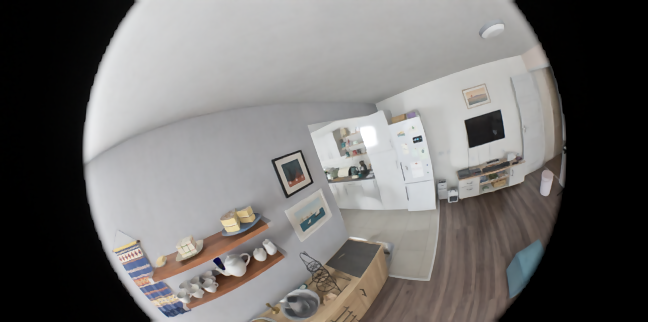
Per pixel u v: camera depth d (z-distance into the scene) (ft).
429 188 6.569
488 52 1.909
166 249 0.977
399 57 2.905
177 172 1.692
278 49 1.651
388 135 7.852
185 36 0.570
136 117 0.721
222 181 2.393
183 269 0.763
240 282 1.465
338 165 13.572
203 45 0.862
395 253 5.156
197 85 1.409
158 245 0.859
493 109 3.895
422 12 1.112
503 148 3.740
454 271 2.326
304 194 3.811
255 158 3.058
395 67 3.589
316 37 1.655
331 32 1.615
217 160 2.402
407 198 7.477
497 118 3.672
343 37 1.802
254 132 3.159
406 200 7.995
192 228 1.631
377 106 9.552
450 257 3.071
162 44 0.399
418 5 0.968
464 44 1.895
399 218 7.733
